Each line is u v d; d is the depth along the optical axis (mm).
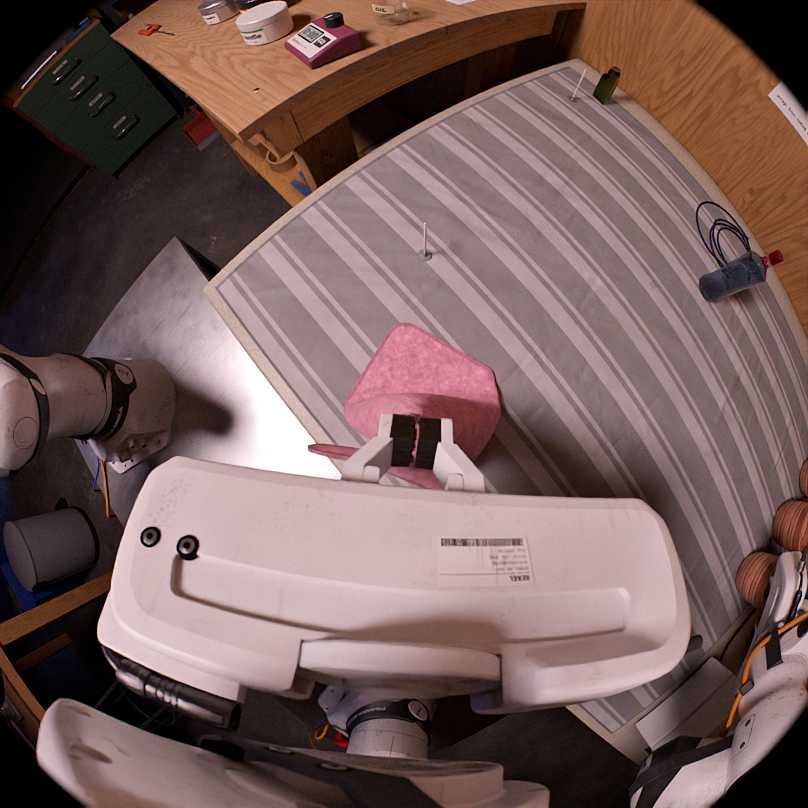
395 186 397
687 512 369
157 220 1228
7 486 1288
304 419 399
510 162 389
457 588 98
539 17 304
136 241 1233
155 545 97
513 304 387
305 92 270
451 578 100
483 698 95
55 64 382
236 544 103
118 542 1217
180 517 107
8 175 1409
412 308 393
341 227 400
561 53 403
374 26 262
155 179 1237
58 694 1280
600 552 106
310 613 92
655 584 93
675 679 360
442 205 393
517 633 89
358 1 265
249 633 82
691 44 179
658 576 95
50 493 1252
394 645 73
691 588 365
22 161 1390
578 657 75
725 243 367
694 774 113
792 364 355
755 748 68
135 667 75
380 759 80
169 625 79
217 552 100
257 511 112
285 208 1190
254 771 57
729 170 322
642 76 319
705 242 367
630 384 377
